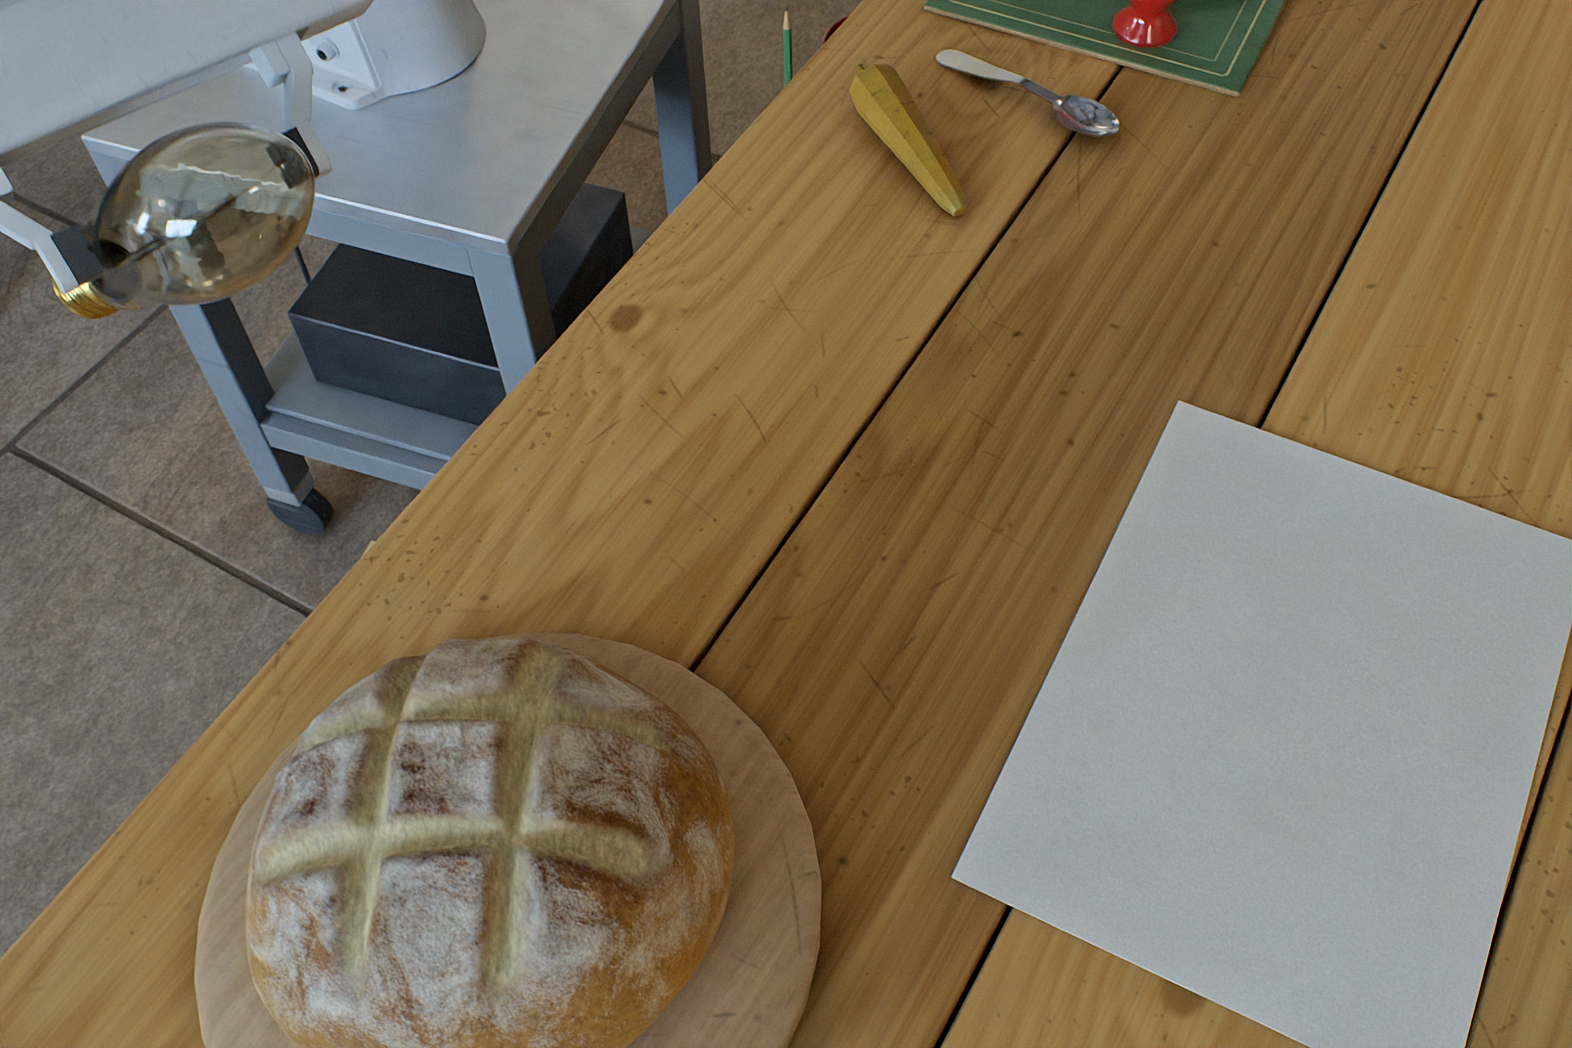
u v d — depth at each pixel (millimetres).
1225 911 624
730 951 600
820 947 621
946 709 685
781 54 2154
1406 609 708
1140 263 848
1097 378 799
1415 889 628
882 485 760
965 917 627
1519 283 832
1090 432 777
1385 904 624
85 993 616
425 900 514
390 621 719
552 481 766
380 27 1190
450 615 720
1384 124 912
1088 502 751
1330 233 859
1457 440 768
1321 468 758
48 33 483
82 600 1630
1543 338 808
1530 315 818
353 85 1228
